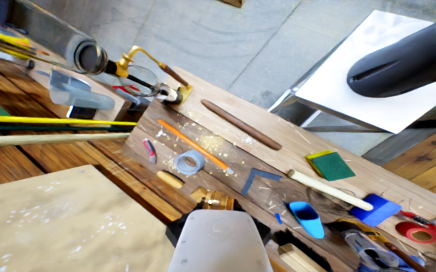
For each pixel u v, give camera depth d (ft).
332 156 0.873
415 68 0.842
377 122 1.219
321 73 1.296
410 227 0.842
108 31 5.039
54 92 2.038
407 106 1.147
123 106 1.691
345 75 1.244
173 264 0.264
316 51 3.235
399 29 1.103
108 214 0.841
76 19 5.447
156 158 1.447
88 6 5.172
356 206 0.940
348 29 3.011
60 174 0.922
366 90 1.155
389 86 1.026
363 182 0.927
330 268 1.063
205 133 1.236
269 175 1.092
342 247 1.018
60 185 0.856
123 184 1.150
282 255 0.924
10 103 1.374
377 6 2.827
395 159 2.555
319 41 3.193
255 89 3.758
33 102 1.588
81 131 1.536
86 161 1.178
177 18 4.169
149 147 1.371
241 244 0.323
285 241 1.016
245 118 1.110
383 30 1.131
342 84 1.259
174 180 1.273
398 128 1.182
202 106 1.210
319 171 0.935
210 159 1.178
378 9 2.828
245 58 3.731
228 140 1.178
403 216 0.805
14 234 0.580
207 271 0.246
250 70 3.733
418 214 0.862
